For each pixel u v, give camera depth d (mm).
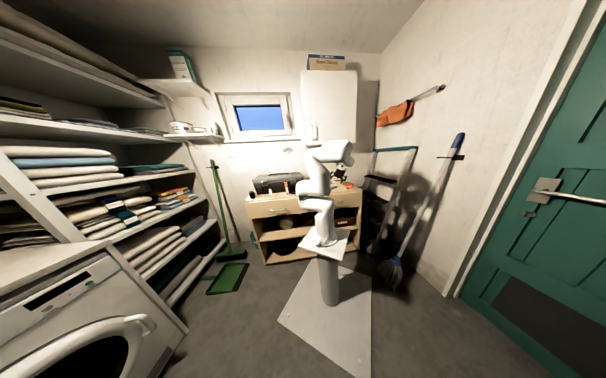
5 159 378
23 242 488
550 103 406
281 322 702
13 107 415
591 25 338
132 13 641
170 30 734
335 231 684
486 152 525
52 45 522
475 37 509
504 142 477
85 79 573
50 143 675
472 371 519
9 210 436
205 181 1153
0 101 399
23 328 309
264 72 942
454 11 558
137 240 723
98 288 426
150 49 820
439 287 806
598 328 401
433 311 717
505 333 597
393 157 1028
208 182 1159
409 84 807
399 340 616
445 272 756
